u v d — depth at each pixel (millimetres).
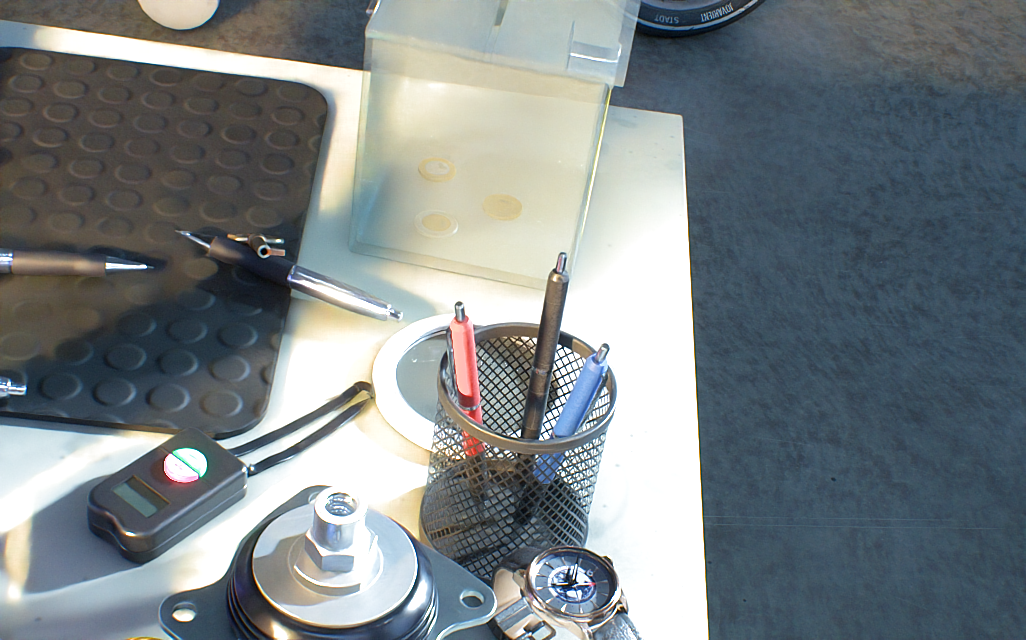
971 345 2248
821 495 1990
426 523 810
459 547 815
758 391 2119
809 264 2340
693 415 914
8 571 772
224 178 1015
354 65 2579
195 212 986
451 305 959
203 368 885
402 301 956
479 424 742
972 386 2182
